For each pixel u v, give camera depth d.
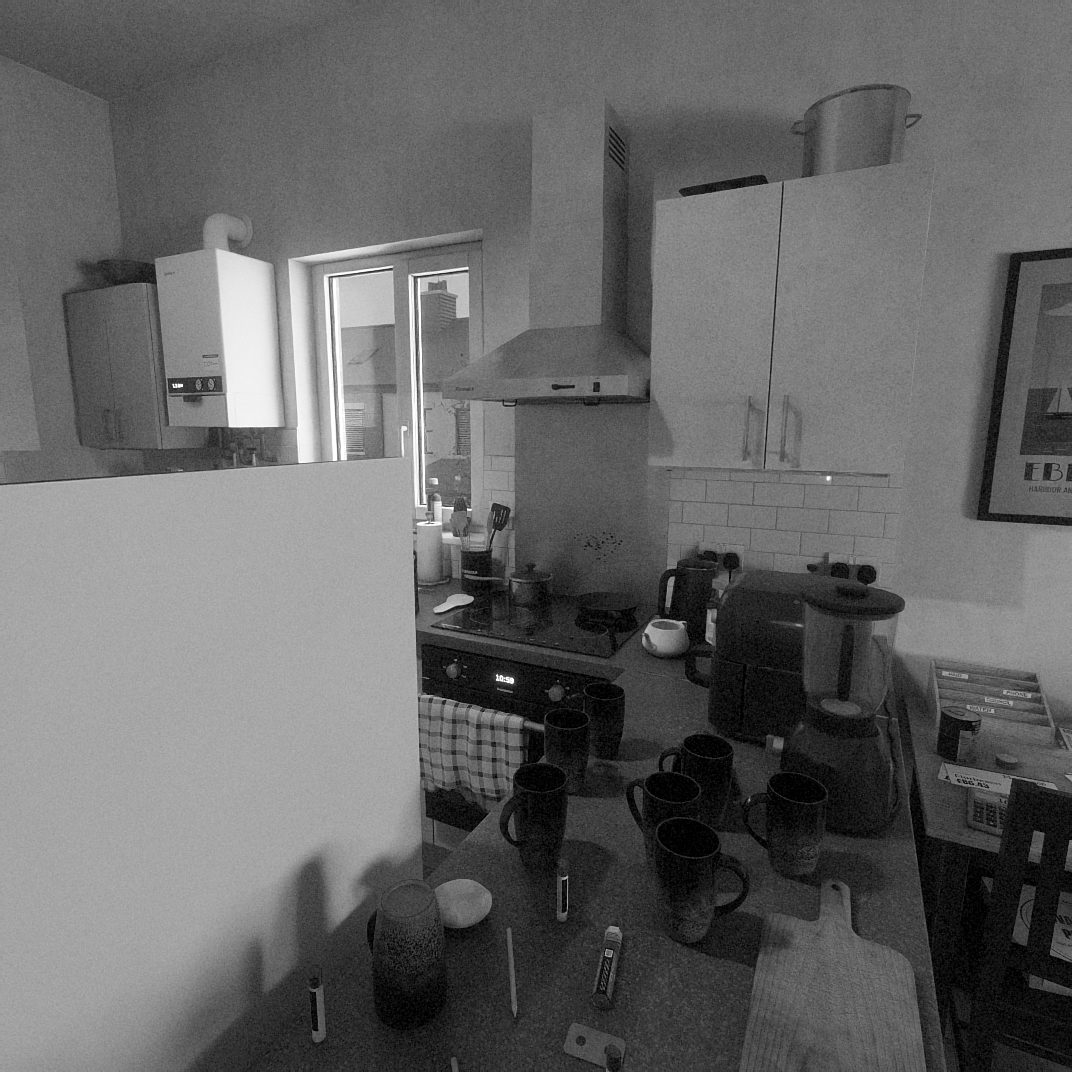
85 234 3.092
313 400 2.949
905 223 1.460
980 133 1.630
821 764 0.978
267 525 0.660
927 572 1.833
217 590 0.613
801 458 1.636
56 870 0.504
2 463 2.858
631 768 1.164
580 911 0.822
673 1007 0.687
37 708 0.483
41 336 2.962
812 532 1.949
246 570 0.641
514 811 0.903
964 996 1.716
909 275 1.471
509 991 0.706
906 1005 0.674
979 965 1.220
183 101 2.901
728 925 0.800
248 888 0.676
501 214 2.270
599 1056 0.632
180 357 2.725
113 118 3.136
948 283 1.708
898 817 1.022
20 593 0.467
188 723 0.597
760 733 1.233
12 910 0.479
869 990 0.692
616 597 2.197
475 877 0.883
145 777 0.564
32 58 2.766
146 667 0.556
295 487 0.689
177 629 0.580
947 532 1.796
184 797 0.600
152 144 3.037
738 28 1.843
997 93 1.603
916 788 1.829
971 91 1.626
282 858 0.716
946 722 1.511
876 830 0.989
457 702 1.839
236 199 2.843
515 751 1.747
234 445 2.847
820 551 1.947
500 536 2.466
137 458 3.405
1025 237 1.621
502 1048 0.641
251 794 0.670
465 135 2.287
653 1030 0.661
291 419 2.895
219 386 2.639
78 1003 0.528
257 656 0.662
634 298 2.099
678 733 1.297
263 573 0.660
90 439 3.071
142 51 2.711
